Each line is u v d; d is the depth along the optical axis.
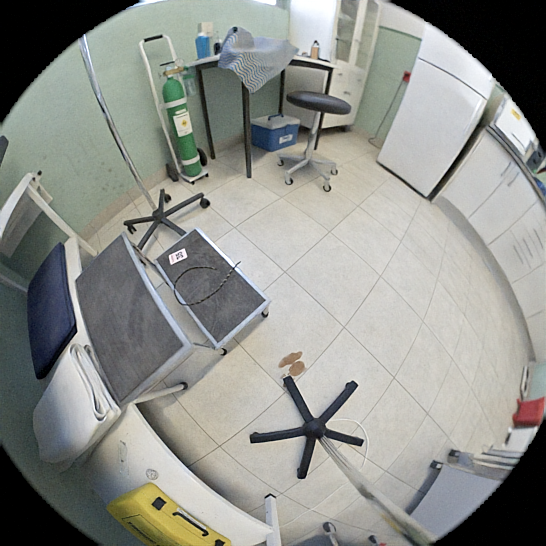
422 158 0.828
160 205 0.804
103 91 0.288
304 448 0.462
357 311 0.692
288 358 0.620
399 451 0.430
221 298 0.518
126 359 0.274
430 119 0.548
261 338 0.649
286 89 0.948
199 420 0.519
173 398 0.545
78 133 0.362
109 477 0.211
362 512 0.293
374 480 0.381
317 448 0.479
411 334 0.647
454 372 0.549
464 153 0.588
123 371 0.263
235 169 1.055
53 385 0.229
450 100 0.310
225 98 0.803
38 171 0.269
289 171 0.901
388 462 0.414
